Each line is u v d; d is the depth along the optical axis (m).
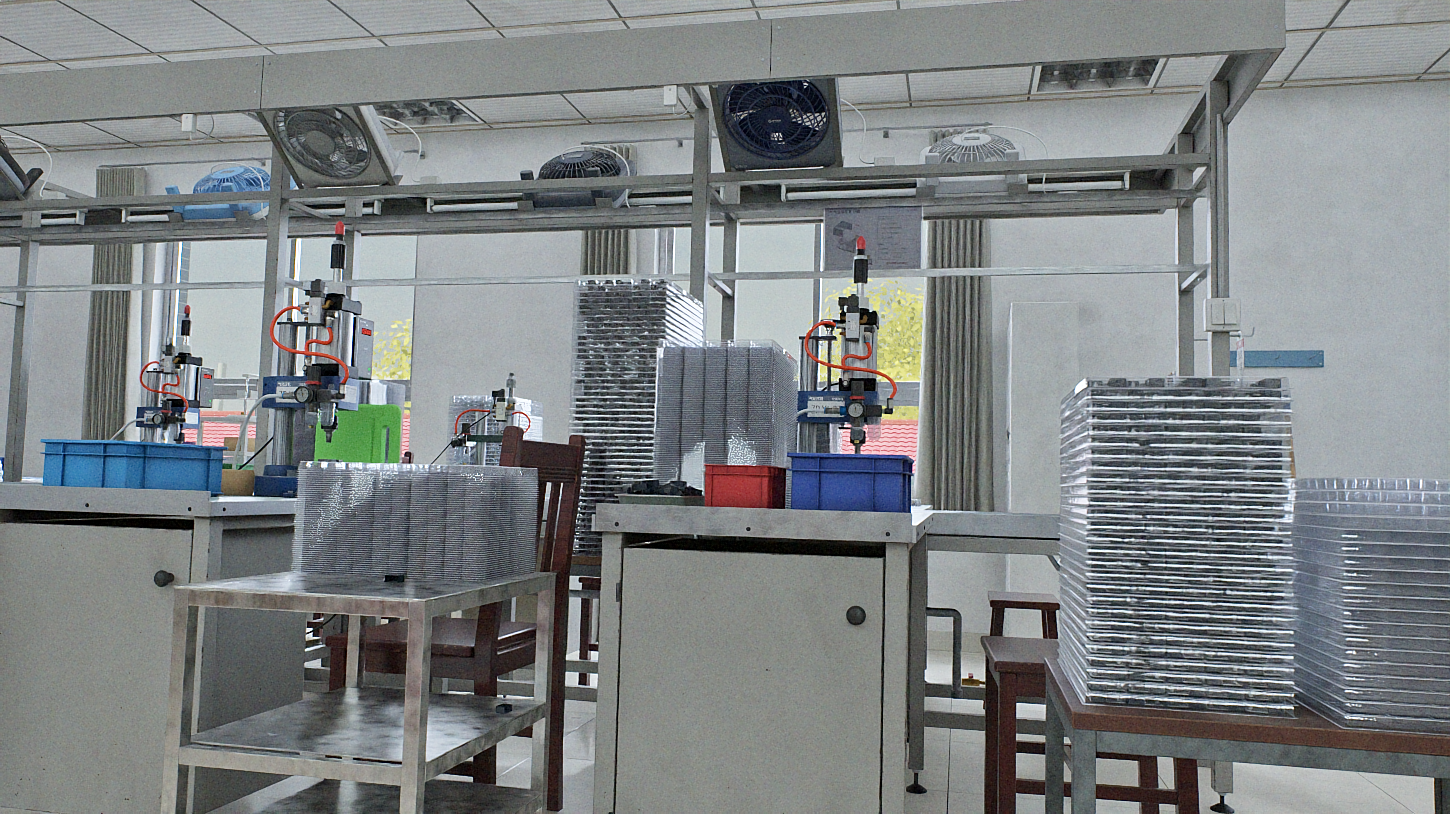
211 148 6.621
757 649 1.923
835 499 1.933
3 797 2.252
